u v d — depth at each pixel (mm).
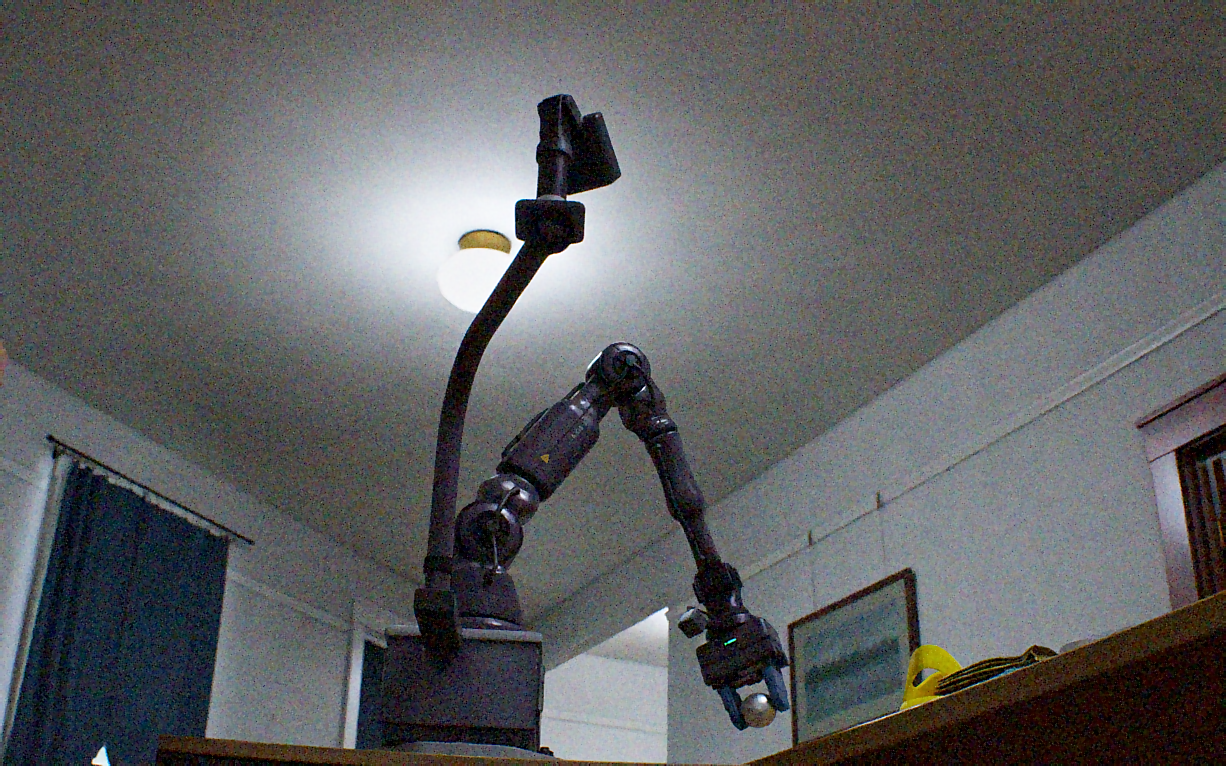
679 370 5155
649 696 8772
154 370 5268
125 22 3433
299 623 6521
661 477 1661
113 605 5339
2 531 4996
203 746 1146
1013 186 4011
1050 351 4407
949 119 3738
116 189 4140
